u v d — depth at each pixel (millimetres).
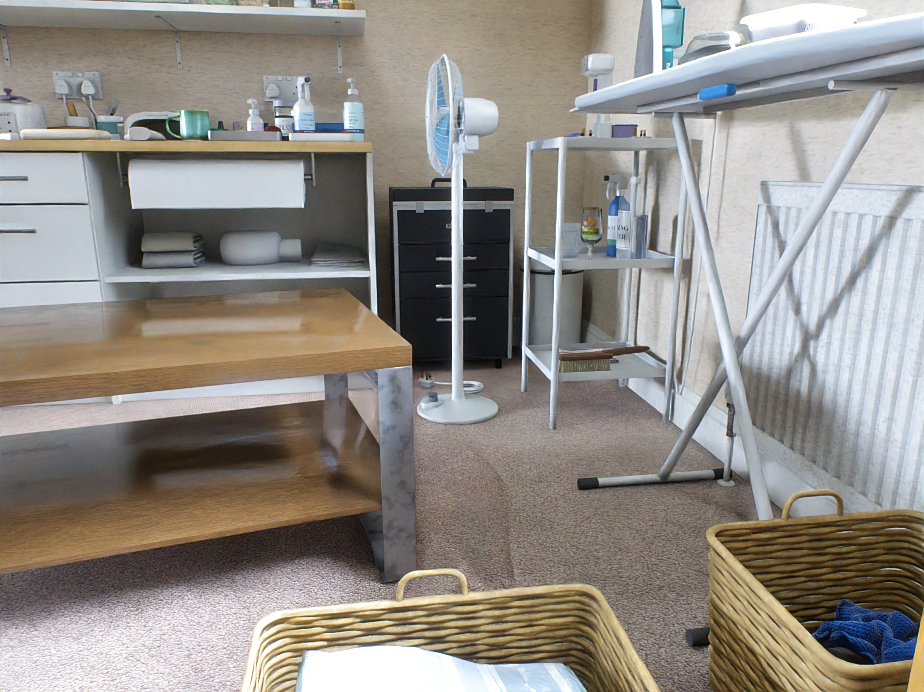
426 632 936
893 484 1092
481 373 2517
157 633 1115
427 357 2498
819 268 1246
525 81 2652
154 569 1292
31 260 2026
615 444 1874
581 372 1971
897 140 1182
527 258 2193
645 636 1109
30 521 1139
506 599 943
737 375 1237
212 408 2151
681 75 1038
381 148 2632
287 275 2189
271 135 2087
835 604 1031
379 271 2750
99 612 1167
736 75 977
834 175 1001
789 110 1469
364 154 2384
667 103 1329
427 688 753
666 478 1626
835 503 1351
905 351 1064
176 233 2284
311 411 1652
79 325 1282
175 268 2279
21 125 2193
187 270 2236
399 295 2424
